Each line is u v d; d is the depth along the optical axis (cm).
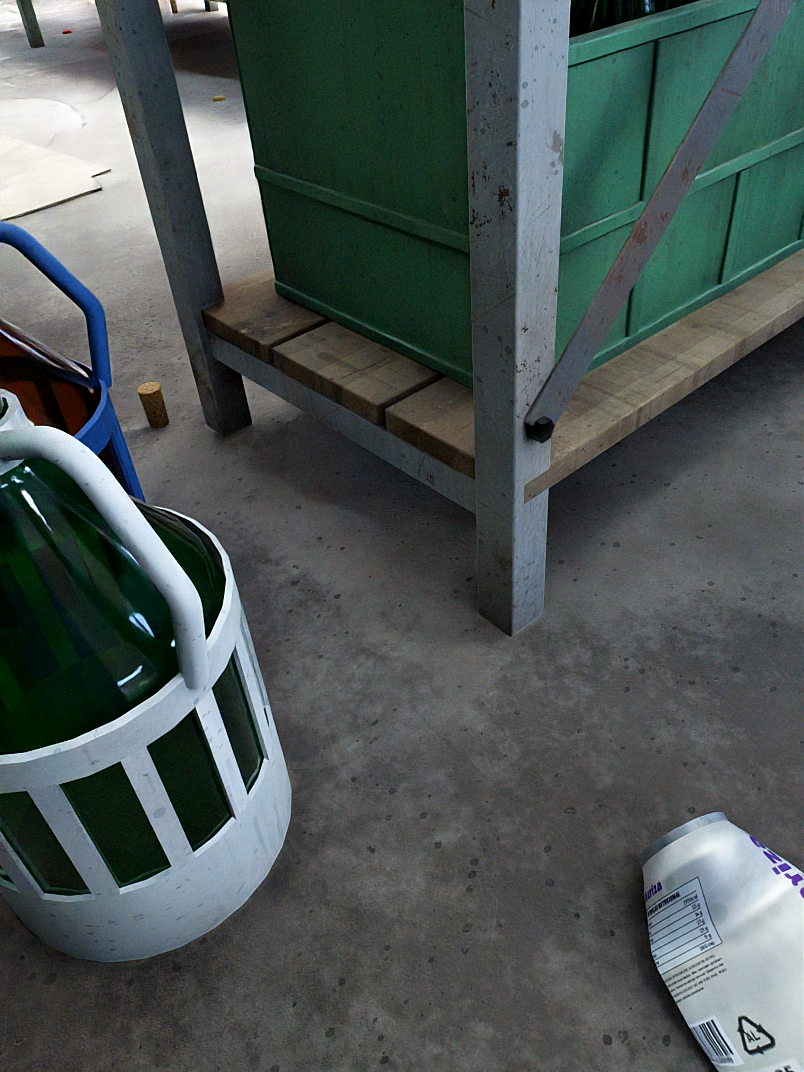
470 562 70.2
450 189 56.4
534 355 49.5
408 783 54.5
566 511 74.4
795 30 63.1
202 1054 43.2
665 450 80.3
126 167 163.7
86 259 128.3
